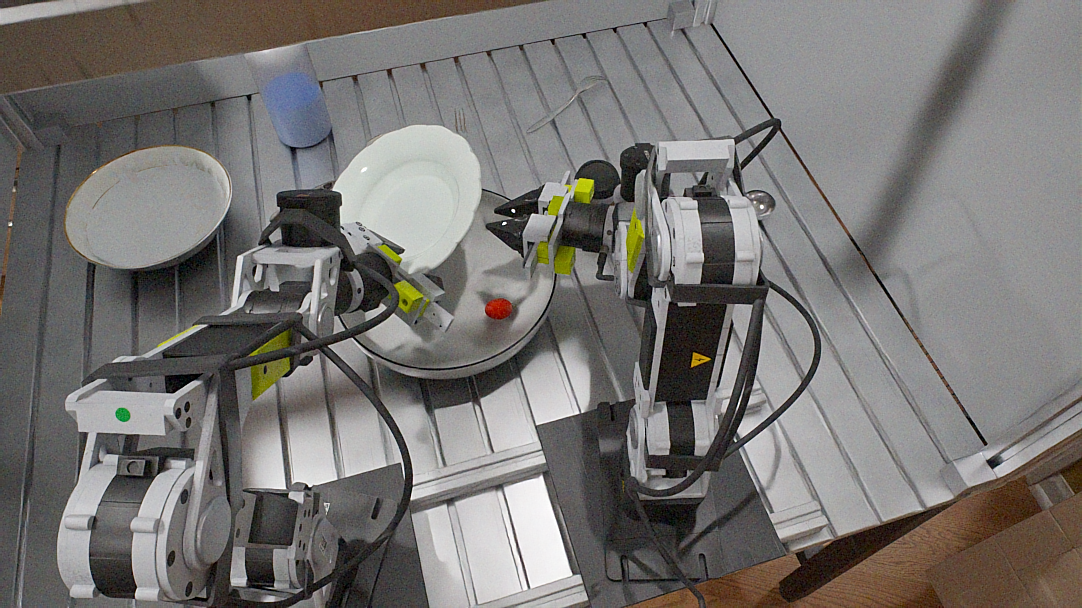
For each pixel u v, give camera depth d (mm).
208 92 1228
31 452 912
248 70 1216
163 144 1188
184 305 1021
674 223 546
